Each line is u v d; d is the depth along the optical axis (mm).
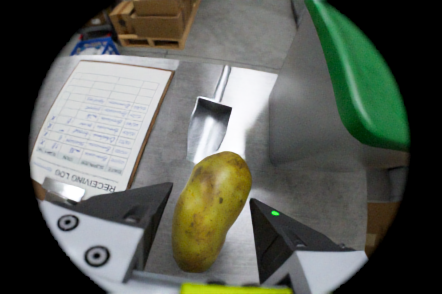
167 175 258
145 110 285
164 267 217
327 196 264
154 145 271
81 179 241
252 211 118
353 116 89
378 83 99
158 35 1331
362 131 88
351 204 262
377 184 1215
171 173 259
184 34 1416
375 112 91
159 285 52
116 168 251
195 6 1575
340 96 99
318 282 50
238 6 1782
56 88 294
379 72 104
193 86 311
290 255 65
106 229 52
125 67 311
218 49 1519
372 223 499
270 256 81
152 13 1144
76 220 50
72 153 252
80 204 61
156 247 225
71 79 297
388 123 85
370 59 107
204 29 1601
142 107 286
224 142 281
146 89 298
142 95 294
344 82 95
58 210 51
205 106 285
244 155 277
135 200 79
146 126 276
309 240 76
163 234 232
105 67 309
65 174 241
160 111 291
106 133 267
